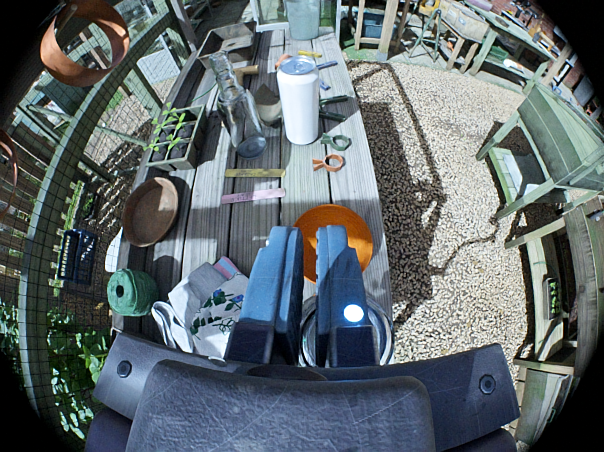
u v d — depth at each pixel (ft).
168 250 1.216
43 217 0.677
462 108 4.901
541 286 2.596
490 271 3.402
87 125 0.949
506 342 2.846
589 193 2.276
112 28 0.612
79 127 0.884
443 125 4.641
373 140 4.581
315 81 0.953
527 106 2.319
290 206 1.260
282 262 0.222
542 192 2.370
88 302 3.305
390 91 5.130
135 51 1.222
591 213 1.314
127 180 4.702
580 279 1.469
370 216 1.210
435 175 4.198
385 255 1.131
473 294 3.293
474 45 4.301
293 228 0.278
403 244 3.735
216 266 1.105
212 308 0.889
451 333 3.129
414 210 3.929
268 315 0.174
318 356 0.199
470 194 3.965
